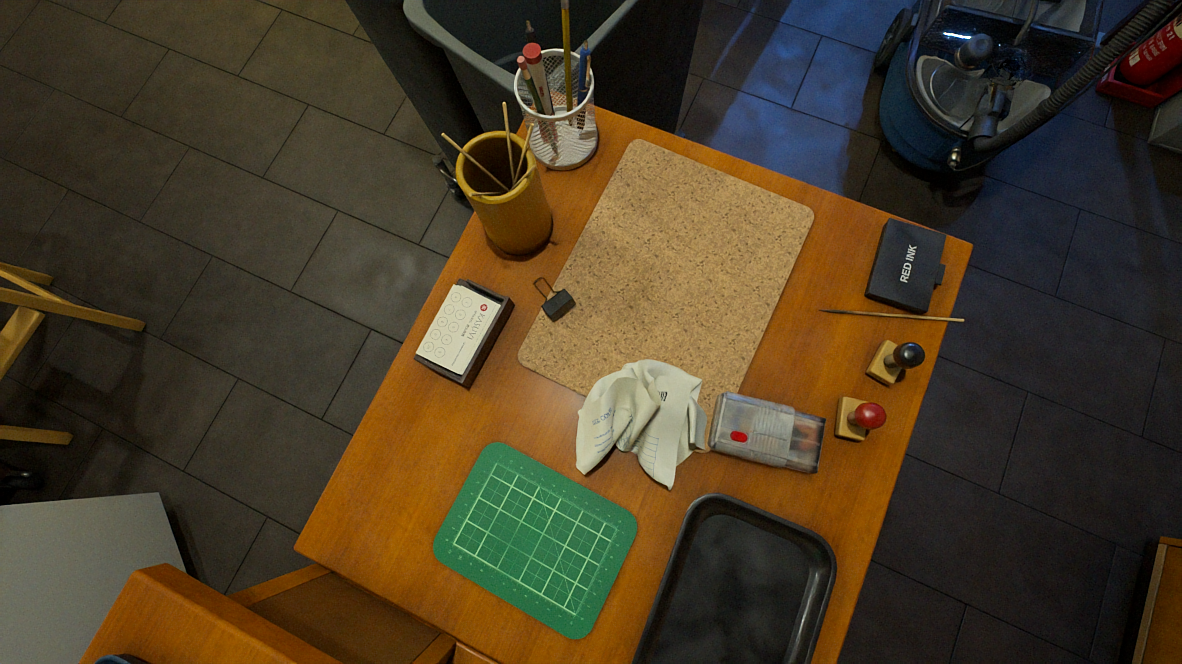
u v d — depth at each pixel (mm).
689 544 501
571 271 569
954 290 546
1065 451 1365
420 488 530
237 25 1817
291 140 1701
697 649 482
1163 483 1336
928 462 1377
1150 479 1339
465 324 549
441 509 524
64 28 1855
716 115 1640
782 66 1667
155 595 356
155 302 1597
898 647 1284
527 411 541
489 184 538
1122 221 1495
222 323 1570
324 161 1677
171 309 1589
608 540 506
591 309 558
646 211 580
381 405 551
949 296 545
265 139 1707
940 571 1317
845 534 499
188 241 1638
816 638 466
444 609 503
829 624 483
